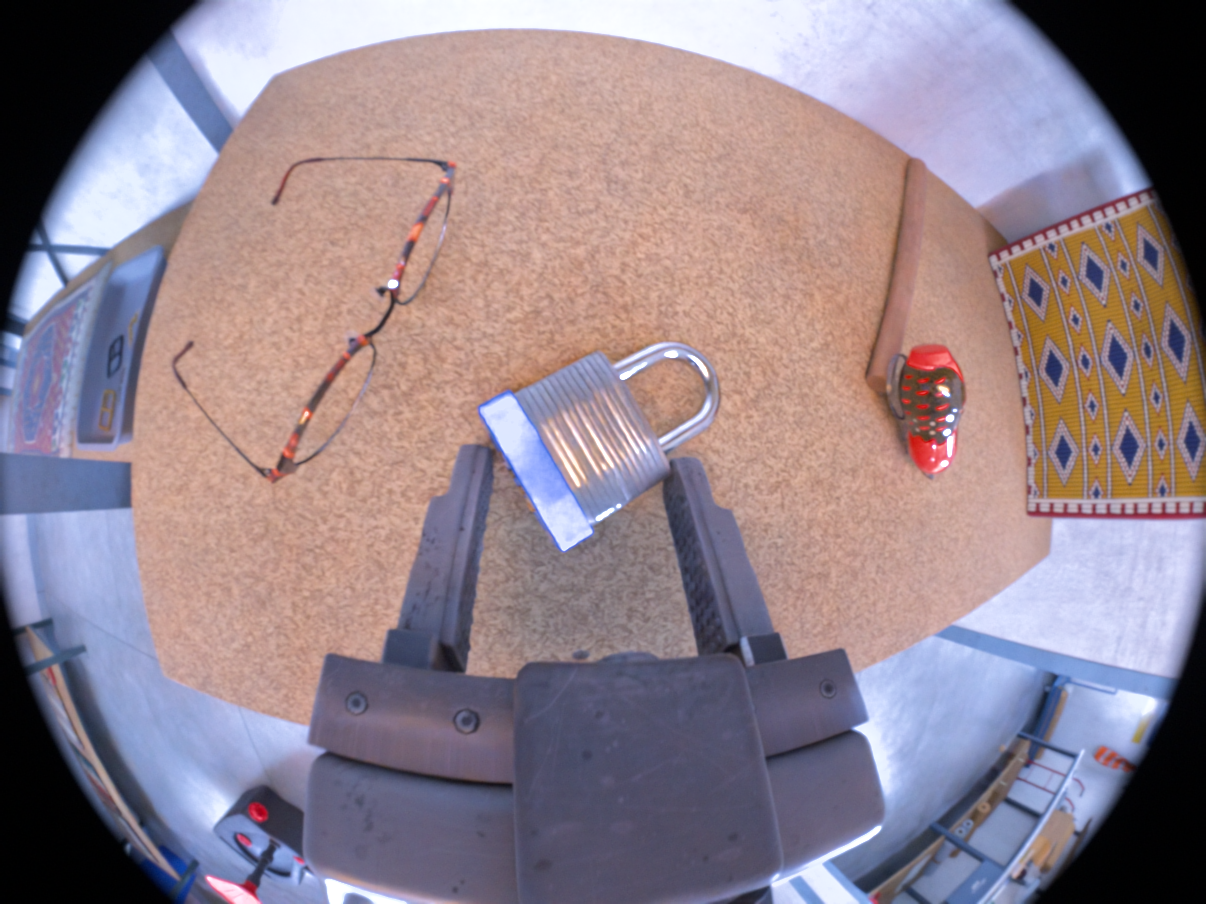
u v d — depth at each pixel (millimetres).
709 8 137
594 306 159
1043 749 1210
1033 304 206
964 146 183
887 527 187
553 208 157
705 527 114
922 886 865
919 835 1099
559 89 161
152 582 105
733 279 173
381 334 141
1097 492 147
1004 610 361
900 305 181
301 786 589
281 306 131
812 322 181
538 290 155
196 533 117
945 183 248
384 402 141
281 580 128
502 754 51
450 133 148
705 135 177
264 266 128
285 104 123
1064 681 1339
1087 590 208
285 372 132
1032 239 180
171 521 112
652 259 165
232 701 113
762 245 178
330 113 133
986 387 225
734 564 104
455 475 116
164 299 110
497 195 152
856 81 171
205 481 120
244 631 120
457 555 95
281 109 123
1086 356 150
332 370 98
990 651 368
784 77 195
